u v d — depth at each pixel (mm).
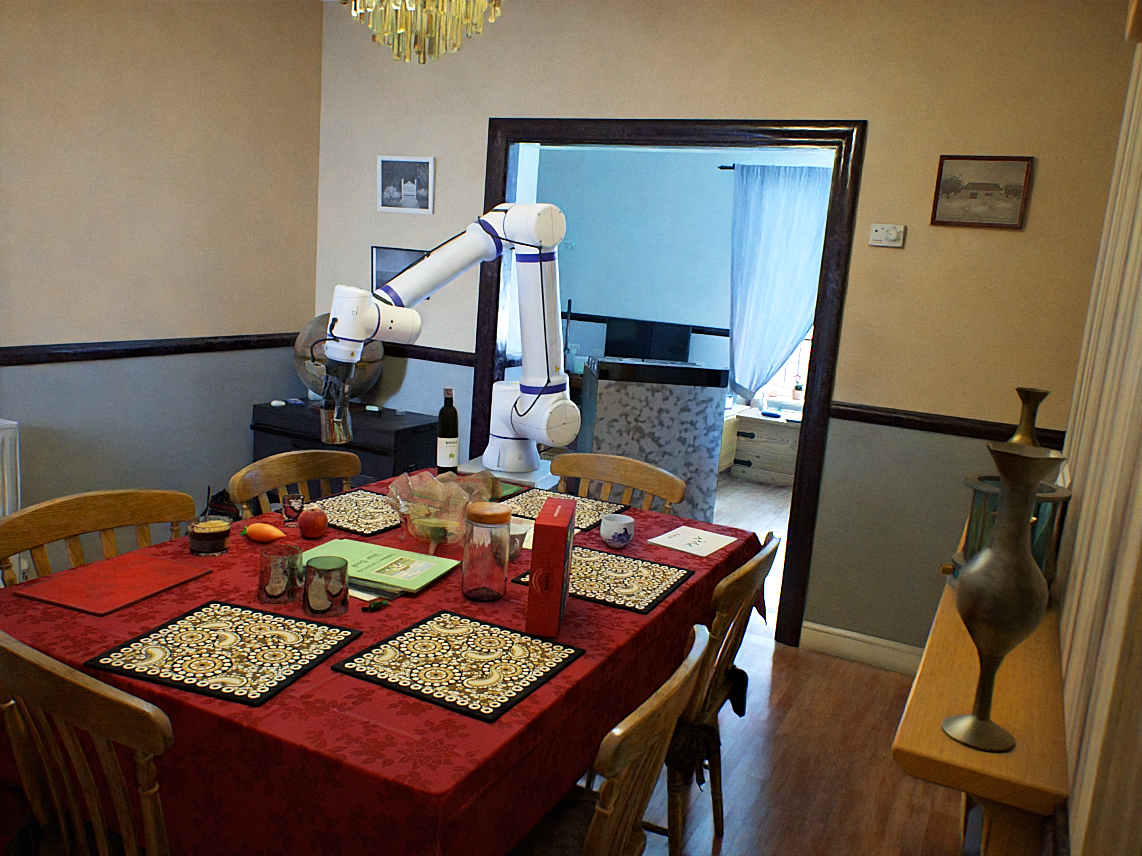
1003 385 3295
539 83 3931
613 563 2200
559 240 2848
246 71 4021
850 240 3443
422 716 1424
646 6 3688
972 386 3340
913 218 3355
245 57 4005
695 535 2492
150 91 3621
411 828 1250
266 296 4315
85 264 3483
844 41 3383
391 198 4317
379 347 4230
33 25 3187
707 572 2205
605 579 2086
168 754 1441
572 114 3883
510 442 3121
